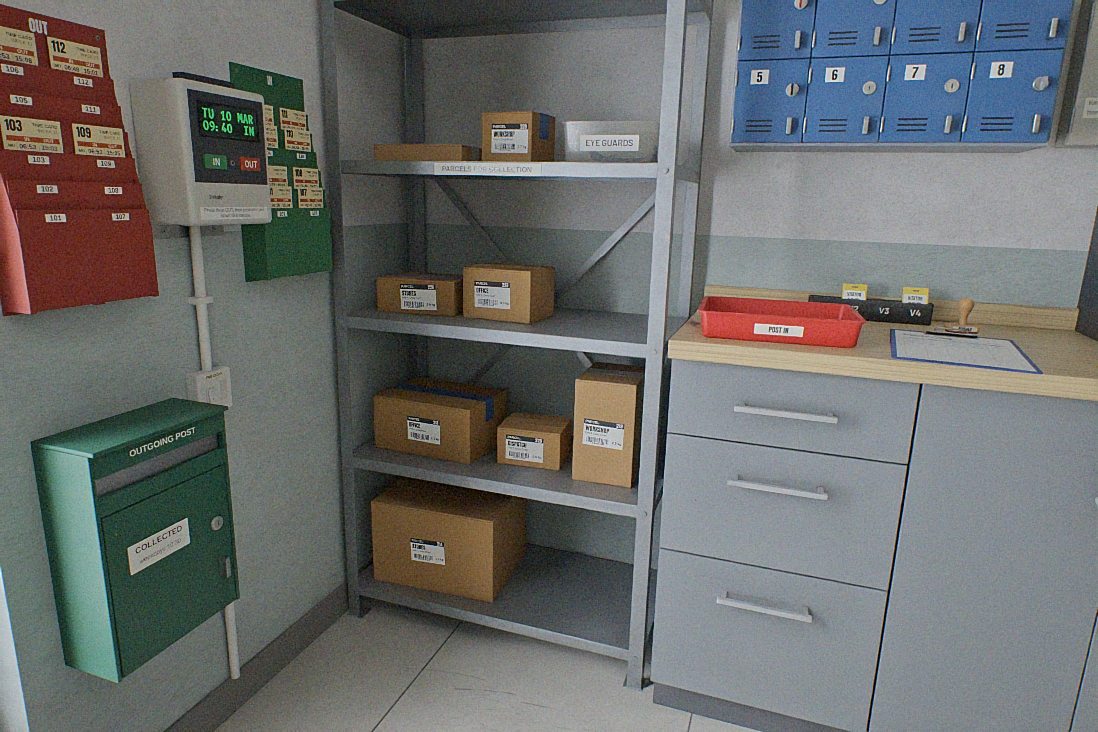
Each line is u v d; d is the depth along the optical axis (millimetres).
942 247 1629
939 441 1236
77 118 1082
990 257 1600
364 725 1539
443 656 1776
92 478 1058
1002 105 1355
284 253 1497
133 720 1322
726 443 1368
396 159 1708
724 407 1354
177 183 1188
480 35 1870
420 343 2140
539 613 1801
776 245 1752
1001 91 1351
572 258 1941
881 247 1672
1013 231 1574
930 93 1391
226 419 1468
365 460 1811
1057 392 1141
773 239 1751
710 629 1464
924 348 1303
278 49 1503
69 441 1089
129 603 1143
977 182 1578
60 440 1092
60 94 1063
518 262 1998
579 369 2004
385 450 1874
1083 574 1203
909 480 1267
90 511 1071
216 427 1282
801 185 1703
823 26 1430
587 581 1957
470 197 2006
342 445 1823
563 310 1909
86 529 1083
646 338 1552
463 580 1851
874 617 1341
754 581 1408
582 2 1625
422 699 1623
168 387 1321
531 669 1736
